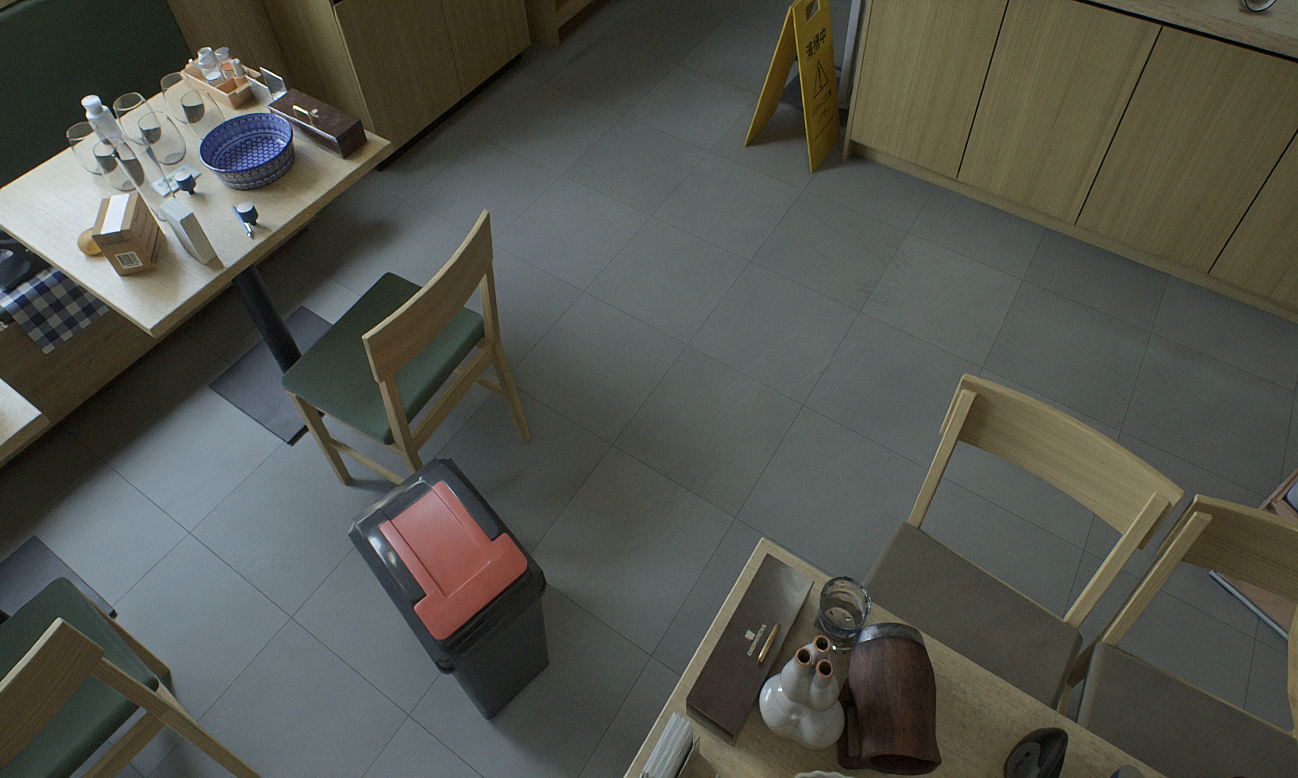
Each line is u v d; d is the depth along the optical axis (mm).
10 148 2358
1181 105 2418
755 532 2254
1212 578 2151
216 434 2477
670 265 2894
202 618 2124
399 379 2014
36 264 2245
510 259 2923
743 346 2662
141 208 1829
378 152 2099
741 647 1239
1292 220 2441
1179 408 2489
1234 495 2304
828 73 3113
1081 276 2835
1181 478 2340
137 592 2171
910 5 2694
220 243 1895
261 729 1954
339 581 2182
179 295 1795
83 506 2332
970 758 1198
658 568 2193
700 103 3489
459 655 1591
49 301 2246
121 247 1784
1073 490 1519
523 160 3268
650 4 3999
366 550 1730
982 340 2664
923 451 2407
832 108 3209
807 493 2326
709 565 2196
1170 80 2393
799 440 2436
